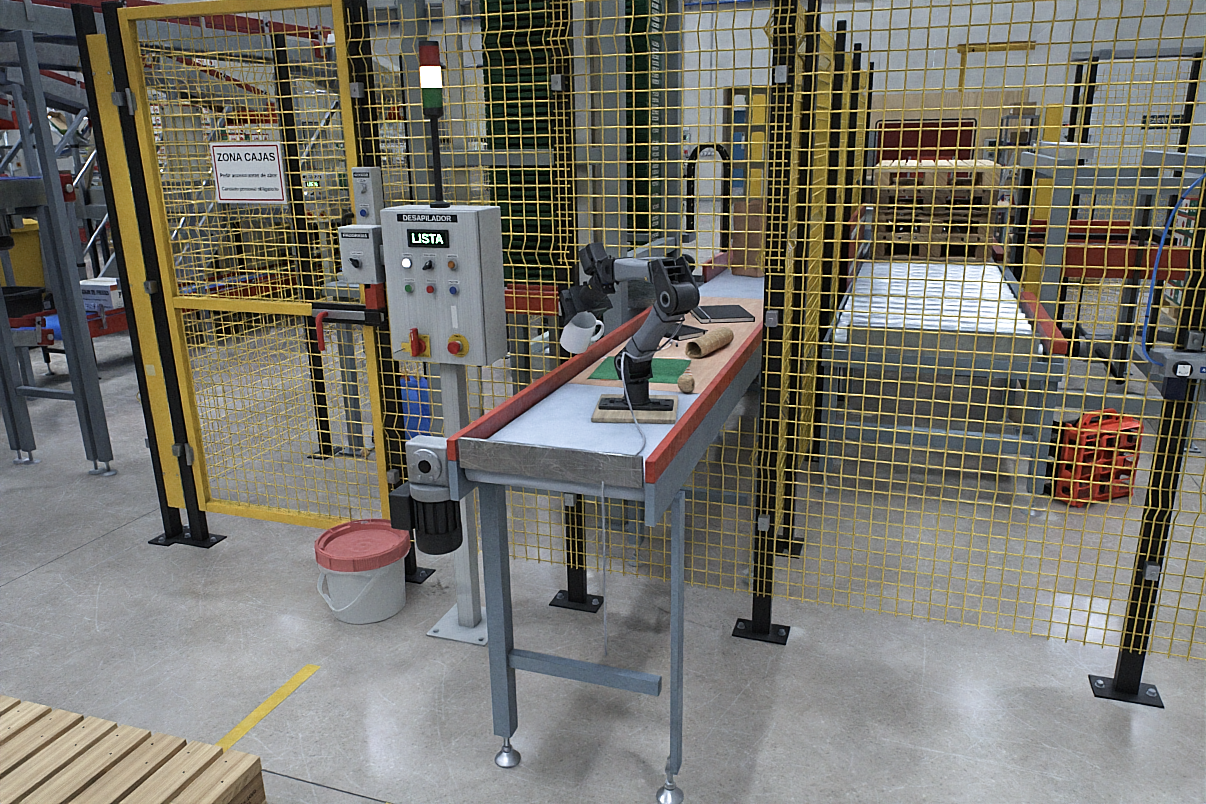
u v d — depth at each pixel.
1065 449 3.836
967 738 2.400
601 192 3.343
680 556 1.988
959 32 19.002
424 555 3.504
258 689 2.664
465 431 1.955
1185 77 10.138
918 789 2.217
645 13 4.257
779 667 2.732
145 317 3.391
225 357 6.774
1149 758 2.312
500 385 5.889
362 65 2.800
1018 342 3.564
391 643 2.896
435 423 3.887
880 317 4.236
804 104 3.009
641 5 4.264
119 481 4.322
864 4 19.448
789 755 2.345
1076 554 3.426
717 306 3.456
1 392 4.483
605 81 3.219
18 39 3.814
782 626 2.944
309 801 2.209
